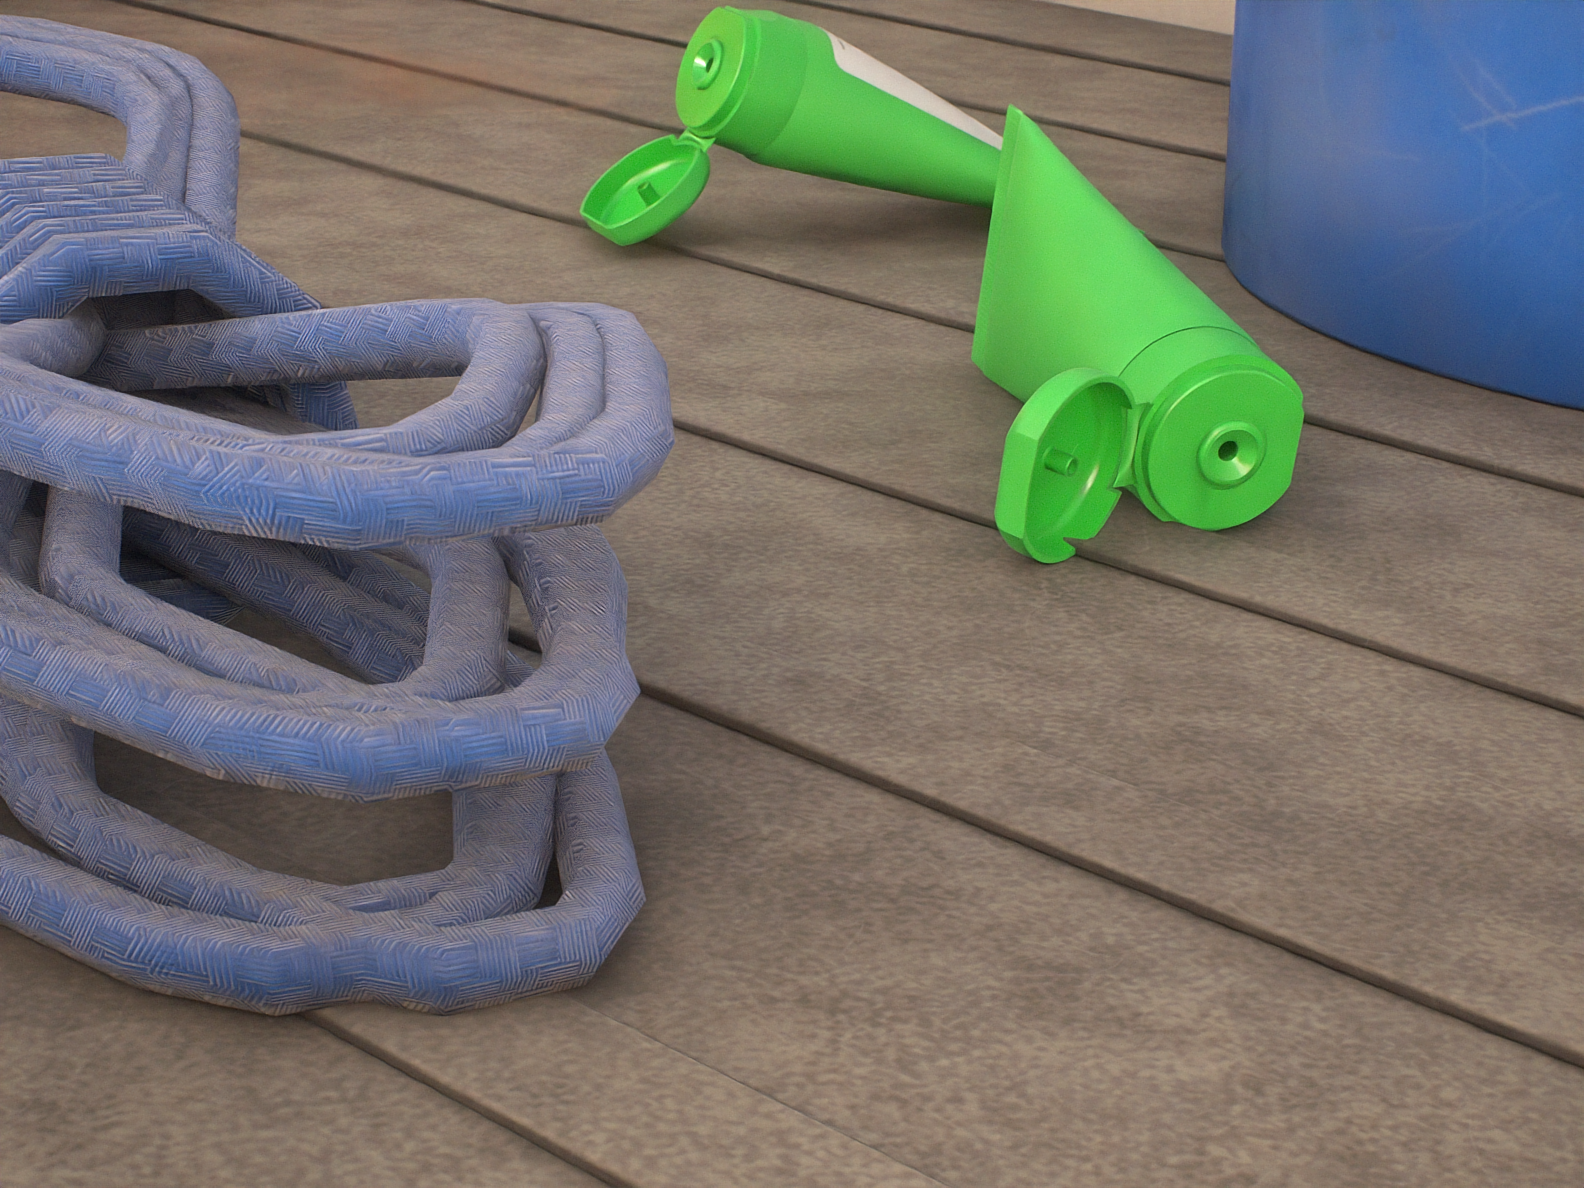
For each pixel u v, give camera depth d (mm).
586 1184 316
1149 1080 343
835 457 552
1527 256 610
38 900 351
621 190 718
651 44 969
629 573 495
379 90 874
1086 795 412
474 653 350
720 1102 329
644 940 370
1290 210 666
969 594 493
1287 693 459
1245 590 494
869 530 522
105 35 558
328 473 321
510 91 876
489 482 326
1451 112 614
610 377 361
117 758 414
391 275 672
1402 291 635
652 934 372
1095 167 821
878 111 703
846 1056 345
